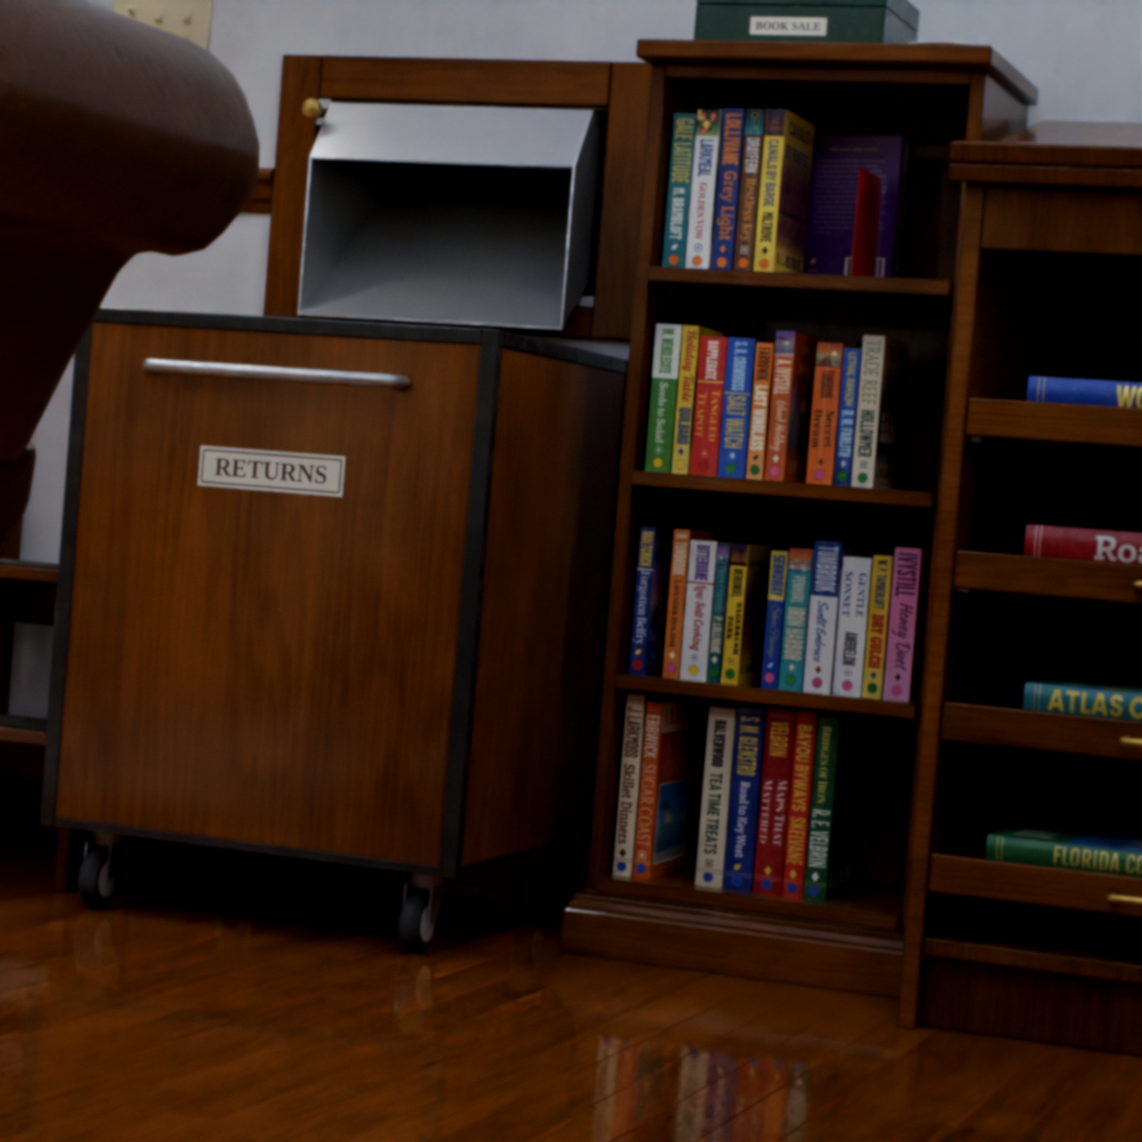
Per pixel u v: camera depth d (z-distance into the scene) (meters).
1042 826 3.330
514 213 4.079
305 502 3.440
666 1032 3.041
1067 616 3.609
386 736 3.401
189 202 2.049
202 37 4.079
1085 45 3.644
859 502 3.420
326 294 3.974
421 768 3.385
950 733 3.158
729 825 3.512
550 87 3.879
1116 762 3.586
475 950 3.488
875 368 3.446
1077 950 3.180
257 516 3.463
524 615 3.520
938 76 3.400
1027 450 3.464
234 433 3.474
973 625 3.300
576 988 3.273
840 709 3.426
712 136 3.520
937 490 3.398
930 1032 3.169
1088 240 3.118
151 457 3.514
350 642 3.418
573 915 3.518
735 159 3.512
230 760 3.474
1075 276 3.608
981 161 3.127
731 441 3.508
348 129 3.953
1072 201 3.124
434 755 3.380
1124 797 3.582
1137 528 3.579
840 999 3.342
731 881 3.508
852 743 3.532
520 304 3.873
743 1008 3.228
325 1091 2.610
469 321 3.858
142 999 2.991
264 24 4.051
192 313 3.493
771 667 3.493
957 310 3.166
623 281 3.841
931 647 3.174
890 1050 3.040
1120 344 3.587
